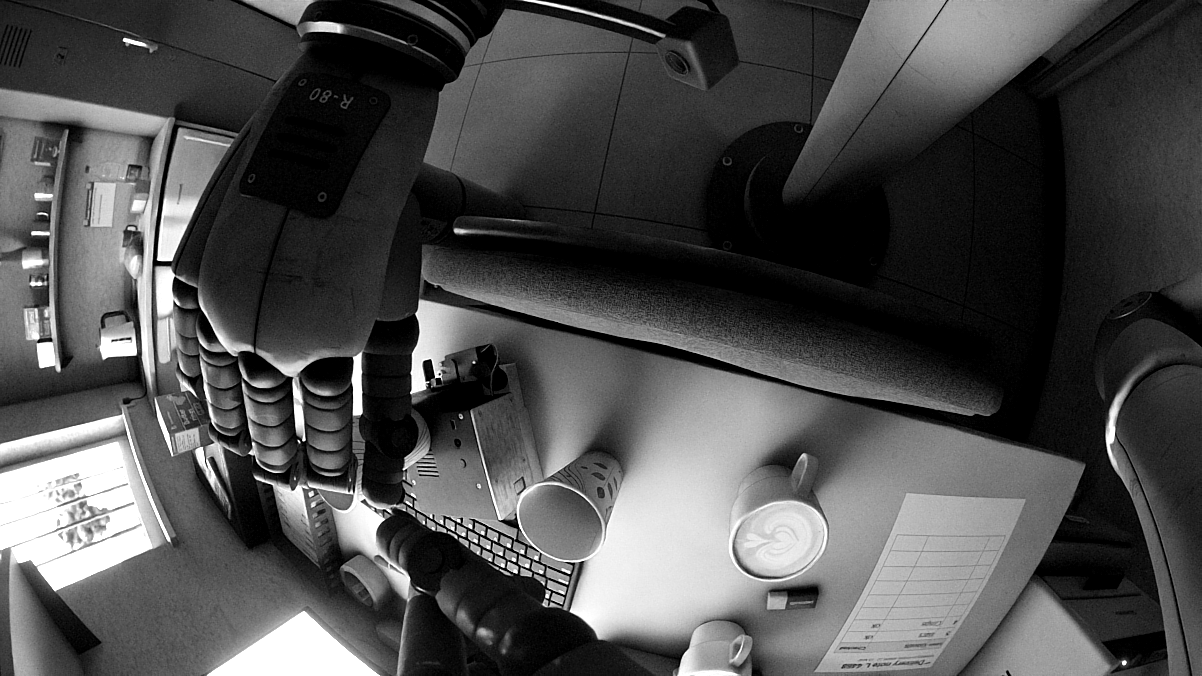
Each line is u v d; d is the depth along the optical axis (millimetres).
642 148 1045
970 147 714
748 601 371
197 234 63
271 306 71
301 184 70
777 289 208
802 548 264
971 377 156
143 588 312
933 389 165
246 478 607
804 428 335
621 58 1014
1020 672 188
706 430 364
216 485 577
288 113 64
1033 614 221
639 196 1070
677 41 97
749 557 278
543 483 297
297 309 75
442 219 826
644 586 406
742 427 353
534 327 402
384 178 85
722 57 105
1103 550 207
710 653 325
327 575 562
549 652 57
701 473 370
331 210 75
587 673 52
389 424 112
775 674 371
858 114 316
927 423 293
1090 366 467
